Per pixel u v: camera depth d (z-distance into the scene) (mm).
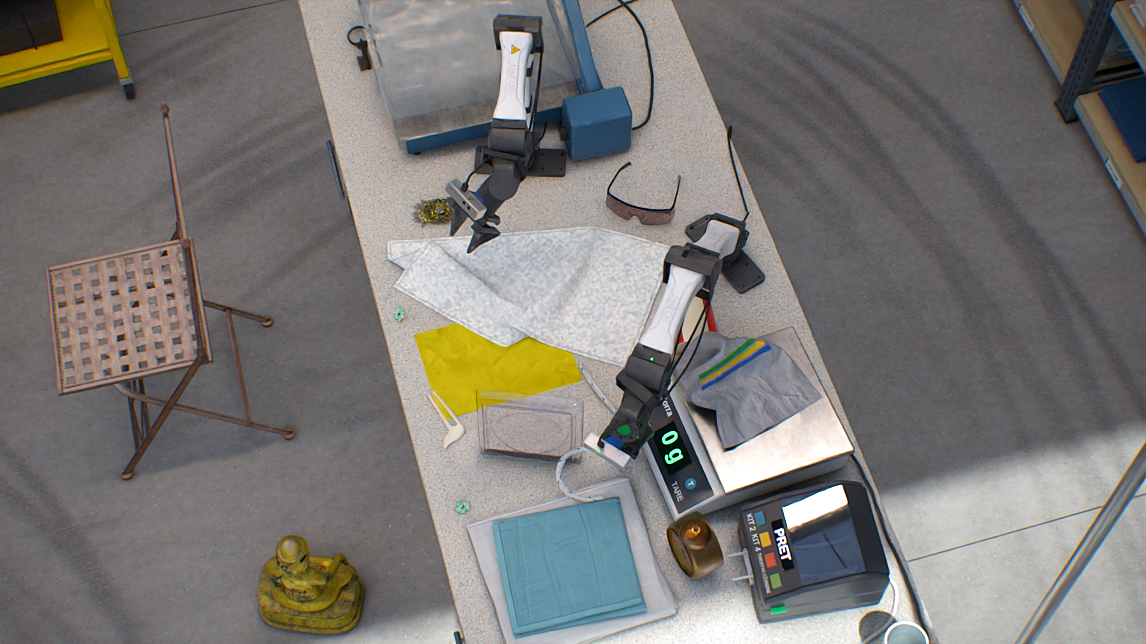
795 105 4899
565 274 3500
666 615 3096
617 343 3411
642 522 3185
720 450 3178
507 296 3470
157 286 4016
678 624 3094
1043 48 4902
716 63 4982
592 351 3401
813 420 3213
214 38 5023
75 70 4955
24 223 4657
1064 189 4745
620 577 3109
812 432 3200
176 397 3990
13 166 4764
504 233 3554
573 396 3350
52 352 4434
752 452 3176
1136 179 4606
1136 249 4637
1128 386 4402
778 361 3277
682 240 3553
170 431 4311
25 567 4104
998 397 4382
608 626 3070
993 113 4891
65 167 4762
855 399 4376
